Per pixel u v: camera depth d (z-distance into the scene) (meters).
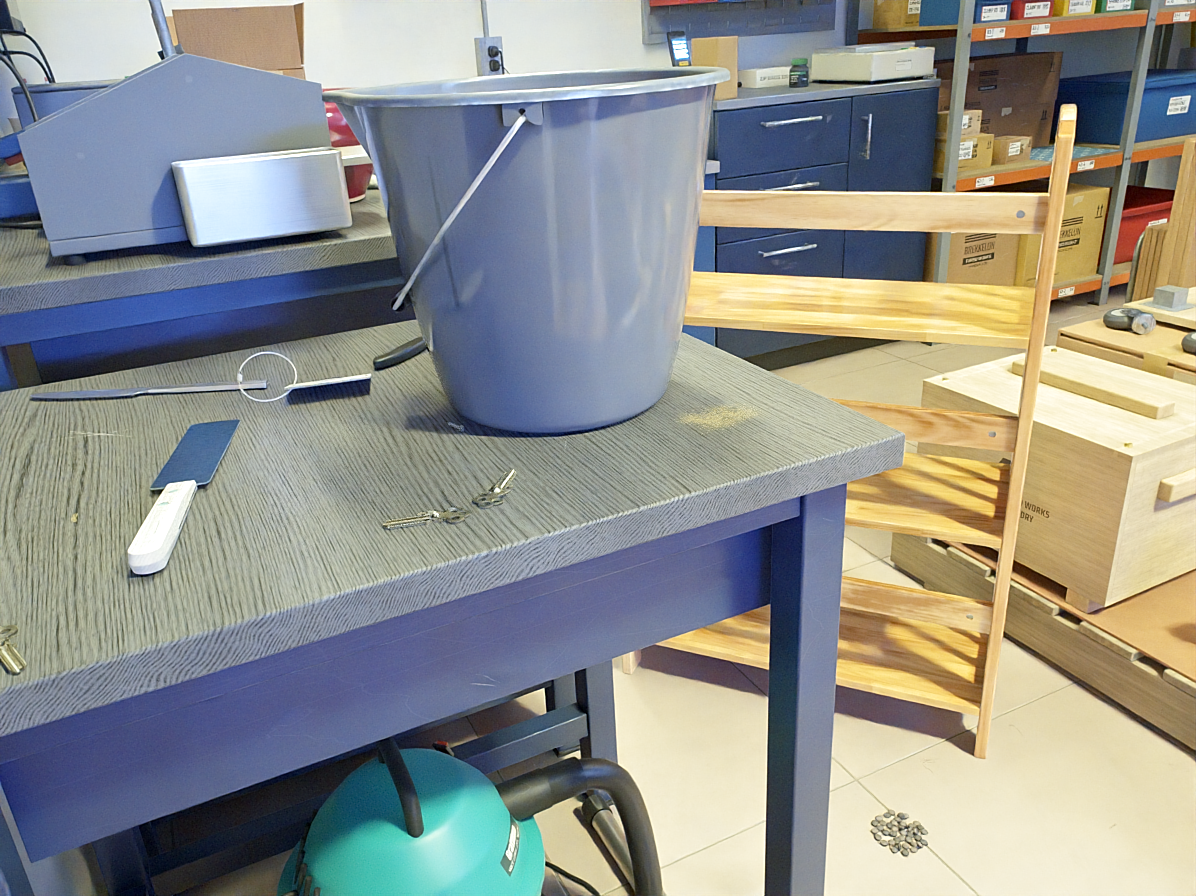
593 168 0.669
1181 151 3.634
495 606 0.678
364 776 1.042
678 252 0.751
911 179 3.165
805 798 0.905
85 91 1.529
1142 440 1.551
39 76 2.449
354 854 0.958
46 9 2.409
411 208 0.716
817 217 1.310
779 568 0.830
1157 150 3.574
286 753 0.705
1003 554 1.374
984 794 1.452
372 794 1.014
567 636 0.785
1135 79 3.424
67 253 1.047
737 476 0.699
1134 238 3.803
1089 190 3.548
